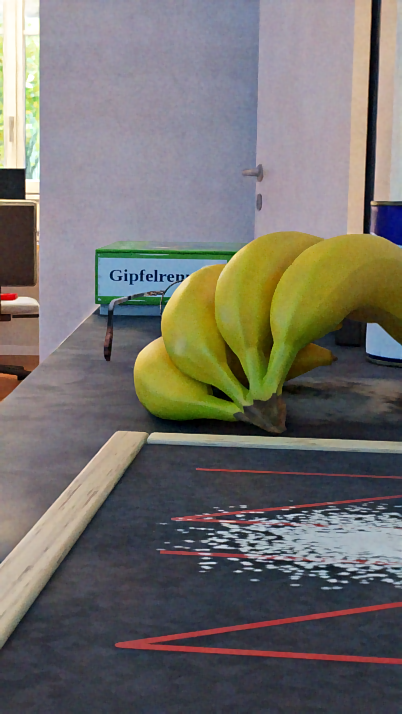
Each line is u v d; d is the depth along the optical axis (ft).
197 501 1.129
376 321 1.856
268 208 10.068
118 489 1.172
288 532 1.024
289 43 9.357
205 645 0.753
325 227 8.468
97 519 1.057
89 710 0.652
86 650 0.741
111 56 11.196
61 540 0.966
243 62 11.205
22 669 0.709
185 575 0.898
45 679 0.694
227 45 11.182
